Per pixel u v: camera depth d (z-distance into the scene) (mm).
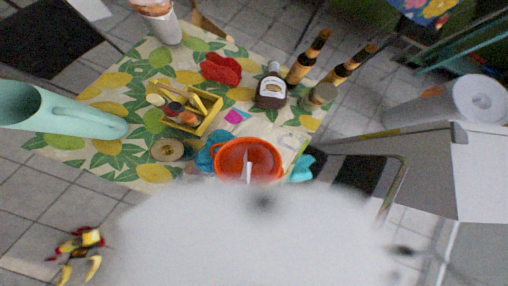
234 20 1425
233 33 1400
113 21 1264
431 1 793
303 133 515
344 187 562
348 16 1546
